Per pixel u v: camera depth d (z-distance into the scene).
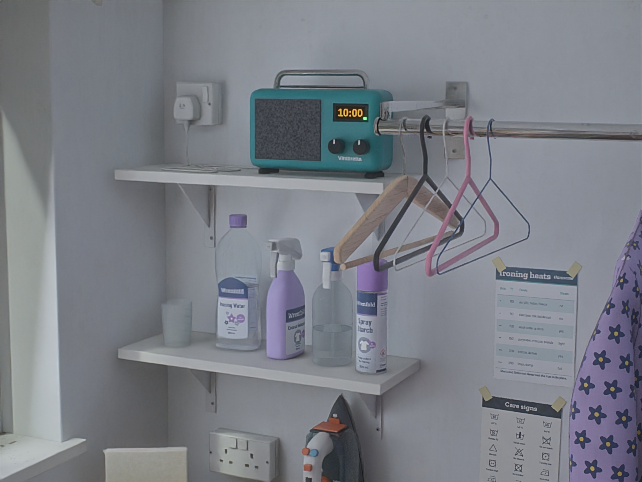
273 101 1.930
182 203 2.233
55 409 1.996
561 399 1.931
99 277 2.068
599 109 1.840
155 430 2.278
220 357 2.040
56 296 1.961
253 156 1.965
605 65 1.826
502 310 1.958
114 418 2.143
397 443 2.087
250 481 2.247
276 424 2.202
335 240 2.090
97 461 2.102
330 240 2.095
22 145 1.951
